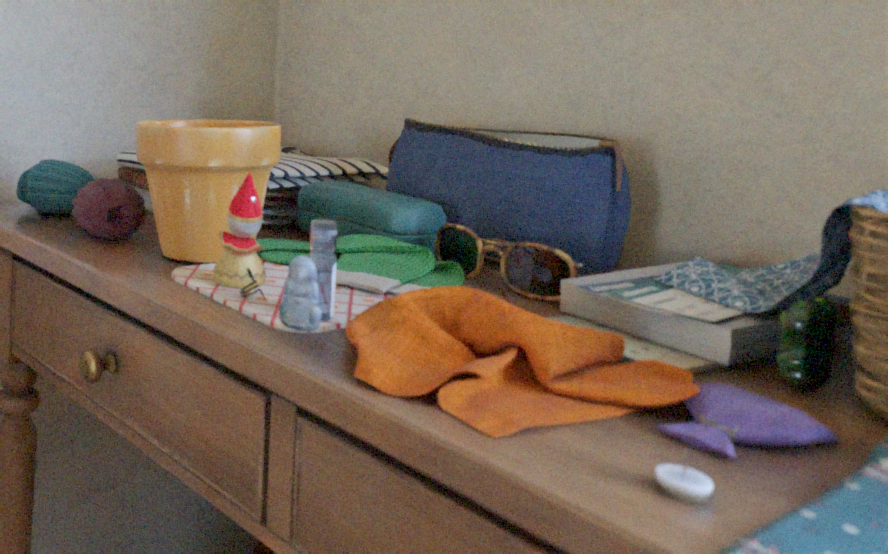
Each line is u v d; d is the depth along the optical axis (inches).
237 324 27.78
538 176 35.08
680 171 36.51
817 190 32.83
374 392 23.06
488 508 19.75
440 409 22.23
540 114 41.33
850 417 23.21
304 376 24.20
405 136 40.34
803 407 23.67
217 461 29.43
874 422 23.00
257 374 25.72
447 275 33.85
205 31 52.37
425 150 39.12
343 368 24.57
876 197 24.23
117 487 51.86
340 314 28.68
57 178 41.53
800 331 24.14
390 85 48.41
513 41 42.38
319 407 23.71
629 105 38.08
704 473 19.76
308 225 39.50
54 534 49.86
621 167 34.48
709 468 20.00
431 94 46.23
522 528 20.75
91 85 48.57
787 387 24.98
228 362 26.80
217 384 29.35
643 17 37.56
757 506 18.51
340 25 51.34
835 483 19.69
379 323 25.84
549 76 40.94
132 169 45.57
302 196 39.81
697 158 35.99
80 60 48.06
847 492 18.85
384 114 48.79
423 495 22.63
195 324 28.12
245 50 54.11
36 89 46.81
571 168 34.51
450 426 21.31
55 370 38.45
